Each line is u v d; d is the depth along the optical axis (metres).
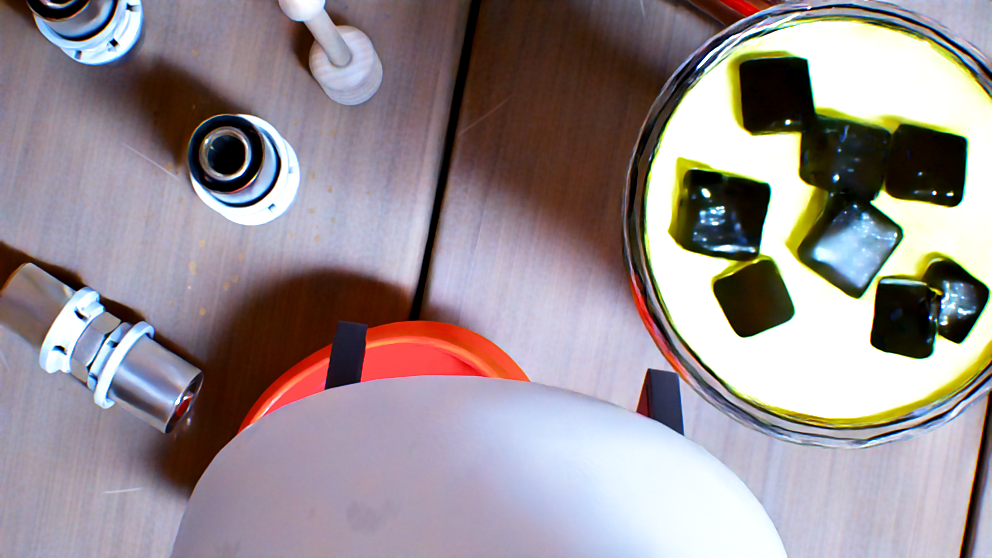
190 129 0.553
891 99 0.388
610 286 0.545
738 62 0.390
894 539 0.535
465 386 0.197
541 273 0.546
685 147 0.389
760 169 0.388
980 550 0.534
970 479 0.537
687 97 0.389
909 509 0.536
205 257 0.550
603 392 0.542
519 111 0.550
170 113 0.554
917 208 0.386
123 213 0.552
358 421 0.191
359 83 0.527
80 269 0.551
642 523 0.182
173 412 0.525
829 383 0.383
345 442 0.188
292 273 0.548
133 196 0.552
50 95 0.556
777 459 0.539
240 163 0.530
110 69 0.556
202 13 0.556
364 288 0.547
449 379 0.199
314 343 0.546
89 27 0.505
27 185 0.554
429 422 0.190
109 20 0.512
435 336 0.496
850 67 0.389
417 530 0.174
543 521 0.177
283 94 0.553
